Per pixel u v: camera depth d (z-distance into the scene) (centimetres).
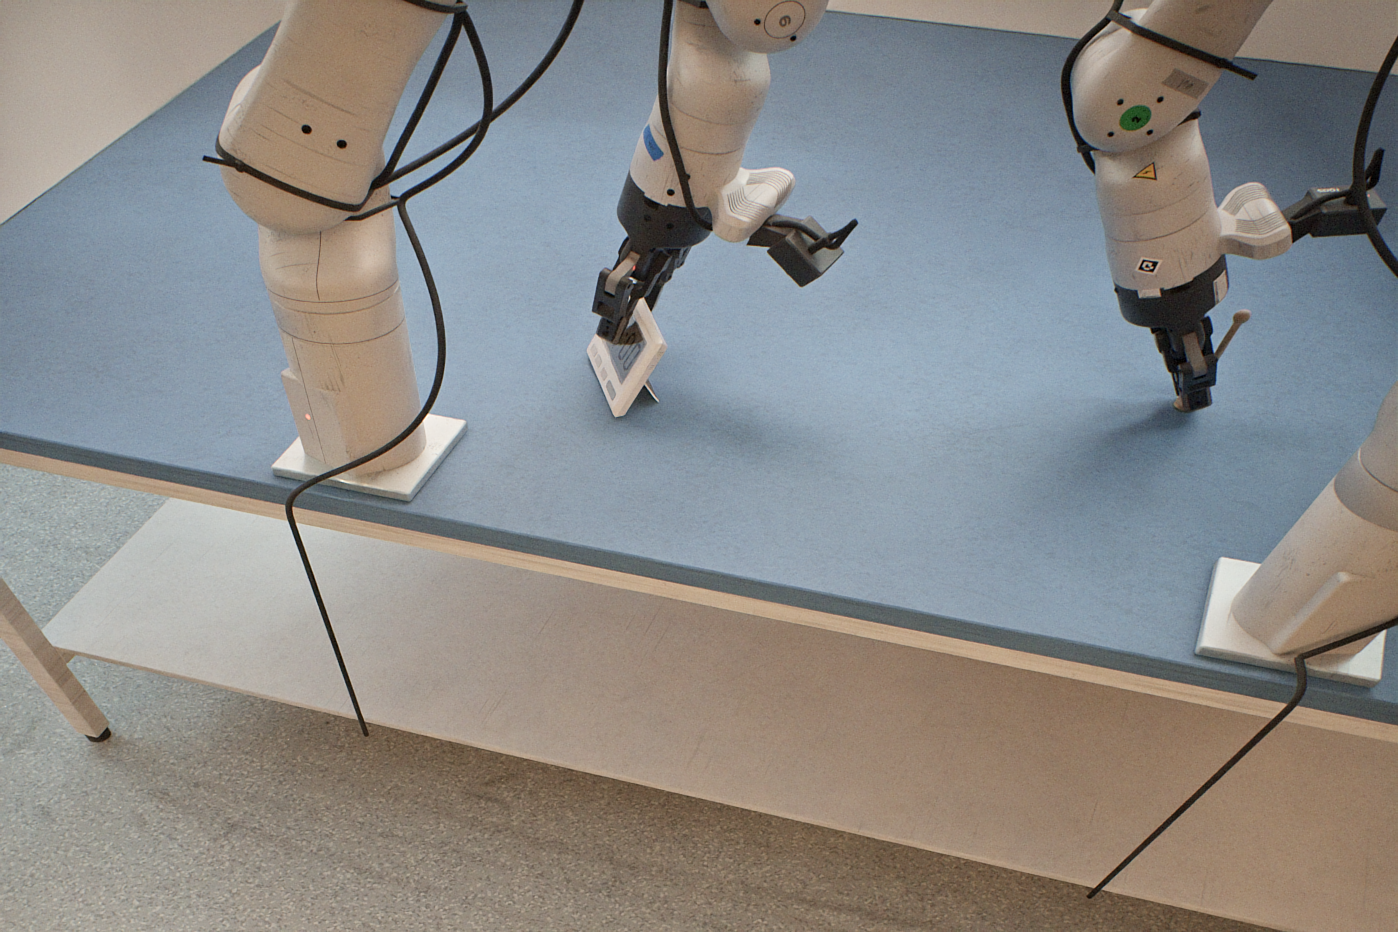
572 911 154.5
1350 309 115.2
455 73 144.6
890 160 132.0
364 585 158.5
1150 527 97.6
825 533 97.4
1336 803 137.3
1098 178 86.3
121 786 166.4
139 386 109.1
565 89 142.1
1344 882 131.2
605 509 99.2
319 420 95.7
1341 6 138.3
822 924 153.3
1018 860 133.0
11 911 154.8
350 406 93.3
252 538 163.8
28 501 201.0
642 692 147.5
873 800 137.8
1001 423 105.5
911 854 159.4
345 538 163.7
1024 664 95.8
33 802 164.9
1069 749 142.0
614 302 97.2
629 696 147.1
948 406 106.9
